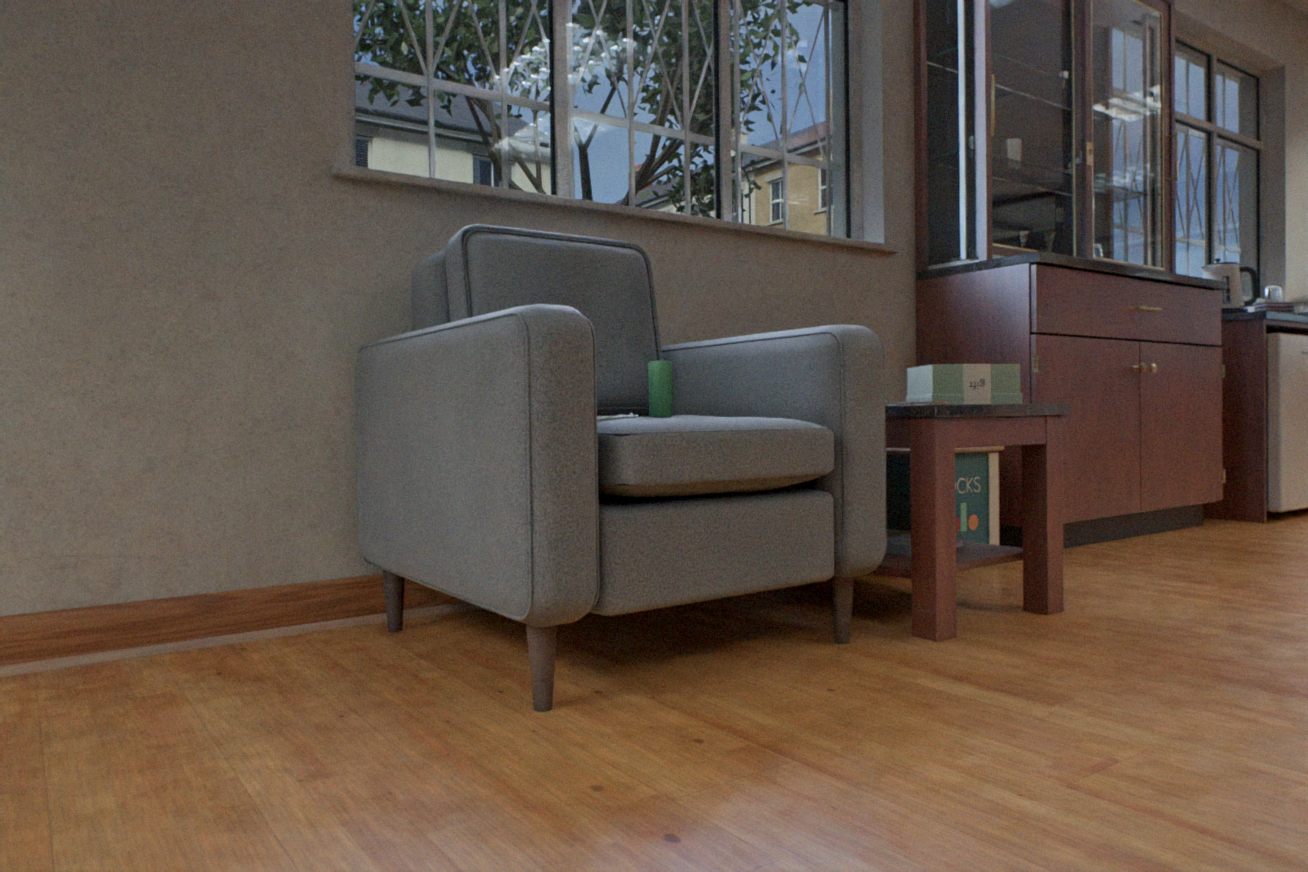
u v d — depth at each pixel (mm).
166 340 1743
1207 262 4459
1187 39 4264
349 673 1564
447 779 1097
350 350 1945
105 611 1674
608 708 1356
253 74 1831
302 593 1874
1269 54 4583
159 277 1736
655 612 2016
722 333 2537
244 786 1084
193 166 1769
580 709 1353
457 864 887
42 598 1631
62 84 1645
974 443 1785
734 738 1222
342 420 1936
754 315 2605
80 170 1662
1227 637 1724
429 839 941
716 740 1216
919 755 1152
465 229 1816
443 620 1966
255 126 1834
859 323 2858
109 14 1687
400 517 1640
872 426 1656
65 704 1413
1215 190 4442
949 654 1631
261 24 1839
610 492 1411
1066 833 934
